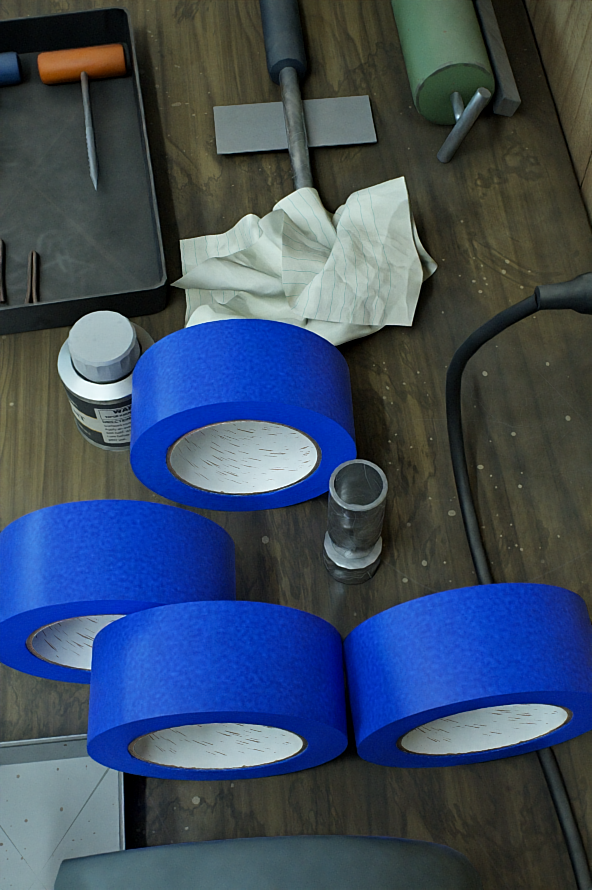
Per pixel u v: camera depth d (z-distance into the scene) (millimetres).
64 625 553
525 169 753
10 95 786
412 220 686
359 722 490
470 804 543
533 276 707
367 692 485
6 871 526
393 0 792
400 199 673
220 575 512
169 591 483
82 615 487
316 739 491
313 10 834
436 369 671
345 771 551
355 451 570
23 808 540
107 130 769
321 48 813
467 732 540
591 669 476
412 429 650
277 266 682
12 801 542
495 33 789
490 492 629
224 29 824
